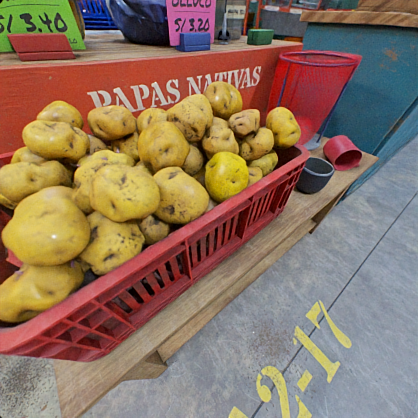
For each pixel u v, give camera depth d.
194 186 0.230
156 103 0.498
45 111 0.272
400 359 0.653
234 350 0.650
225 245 0.369
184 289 0.334
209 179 0.275
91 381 0.259
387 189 1.284
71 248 0.168
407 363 0.646
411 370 0.634
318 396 0.583
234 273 0.370
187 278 0.321
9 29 0.332
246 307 0.747
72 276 0.186
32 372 0.605
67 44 0.369
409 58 0.627
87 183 0.212
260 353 0.647
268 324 0.708
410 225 1.067
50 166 0.241
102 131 0.307
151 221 0.252
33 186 0.230
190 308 0.324
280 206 0.437
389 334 0.701
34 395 0.570
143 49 0.514
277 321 0.713
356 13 0.661
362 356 0.653
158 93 0.485
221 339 0.671
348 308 0.755
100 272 0.198
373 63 0.693
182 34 0.483
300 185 0.525
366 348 0.669
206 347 0.654
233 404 0.564
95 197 0.178
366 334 0.697
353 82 0.756
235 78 0.607
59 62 0.363
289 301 0.766
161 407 0.557
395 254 0.934
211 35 0.542
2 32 0.329
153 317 0.313
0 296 0.158
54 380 0.593
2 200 0.271
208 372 0.610
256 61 0.620
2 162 0.330
